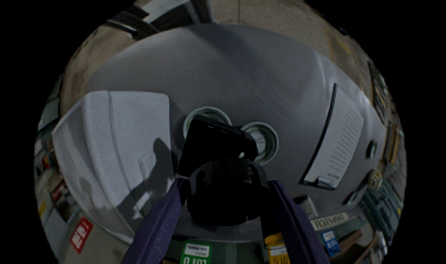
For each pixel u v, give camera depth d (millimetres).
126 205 113
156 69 162
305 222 52
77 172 77
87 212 157
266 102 198
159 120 180
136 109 112
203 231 371
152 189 164
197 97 201
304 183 290
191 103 207
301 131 219
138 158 135
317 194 317
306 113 196
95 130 57
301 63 135
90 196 99
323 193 314
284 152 250
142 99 118
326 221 369
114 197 92
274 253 271
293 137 229
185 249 281
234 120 223
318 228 348
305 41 427
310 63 127
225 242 350
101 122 62
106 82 151
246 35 119
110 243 252
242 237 356
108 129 74
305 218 55
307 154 247
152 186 163
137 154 134
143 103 122
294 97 183
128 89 179
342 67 416
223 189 84
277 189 85
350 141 199
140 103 116
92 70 468
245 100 200
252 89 187
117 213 103
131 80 167
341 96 142
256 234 365
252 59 152
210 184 68
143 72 162
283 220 66
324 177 274
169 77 176
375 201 312
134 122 115
